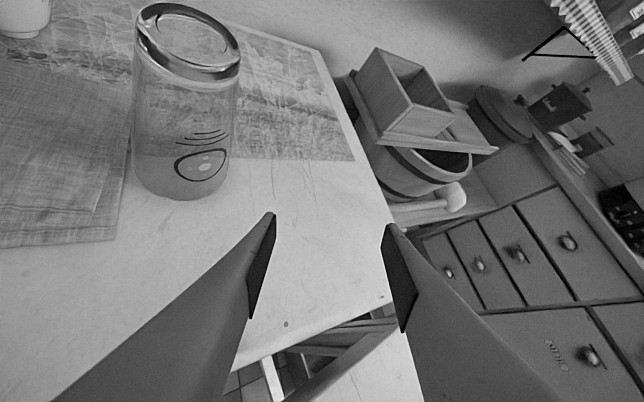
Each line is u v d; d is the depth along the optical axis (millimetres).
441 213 853
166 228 218
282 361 938
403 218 741
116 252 193
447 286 72
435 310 64
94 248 188
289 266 255
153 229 213
